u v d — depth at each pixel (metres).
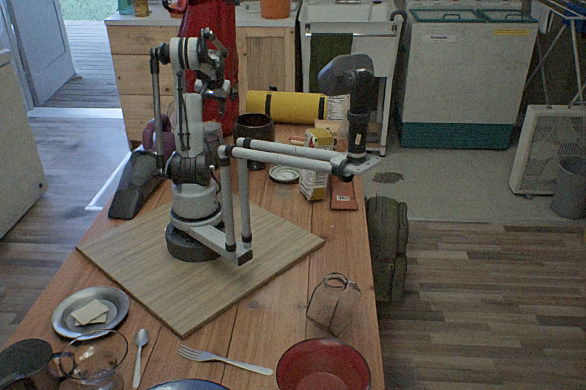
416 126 3.357
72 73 4.869
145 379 0.916
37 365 0.928
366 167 0.767
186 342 0.990
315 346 0.922
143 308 1.073
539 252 2.450
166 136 1.602
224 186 0.968
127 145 3.532
